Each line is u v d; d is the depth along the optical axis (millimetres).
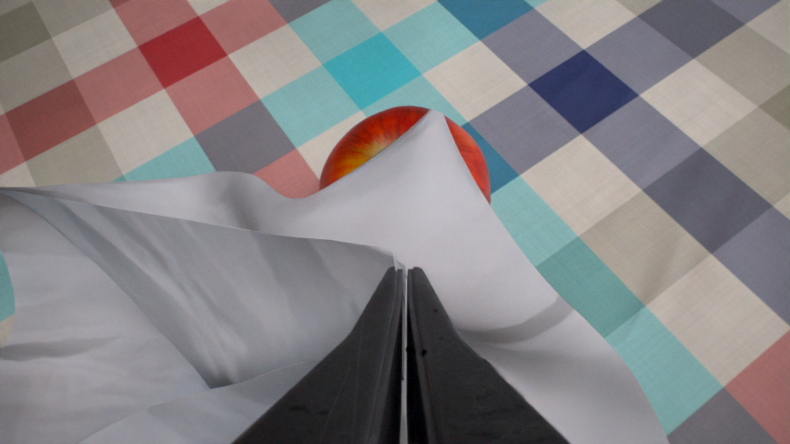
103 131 262
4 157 258
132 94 271
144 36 290
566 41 269
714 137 237
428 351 70
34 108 271
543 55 265
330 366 67
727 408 187
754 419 185
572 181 232
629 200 226
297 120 257
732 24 266
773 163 230
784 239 214
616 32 269
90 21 298
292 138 252
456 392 61
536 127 246
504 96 255
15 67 285
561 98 253
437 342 73
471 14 281
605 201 227
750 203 222
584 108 249
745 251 213
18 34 297
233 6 296
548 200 229
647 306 205
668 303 205
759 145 234
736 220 219
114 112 267
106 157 254
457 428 55
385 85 263
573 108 250
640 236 218
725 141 236
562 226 223
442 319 79
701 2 275
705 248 214
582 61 262
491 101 255
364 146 179
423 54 271
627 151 237
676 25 269
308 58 275
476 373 65
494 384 63
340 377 64
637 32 268
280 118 258
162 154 253
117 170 251
